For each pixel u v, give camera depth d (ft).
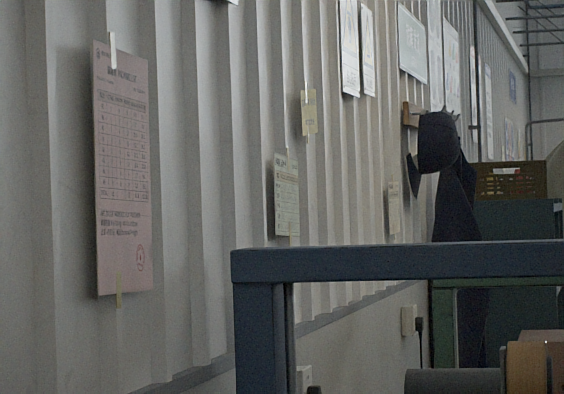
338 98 10.909
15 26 5.024
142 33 6.399
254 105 8.332
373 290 12.199
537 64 39.253
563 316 20.932
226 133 7.689
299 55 9.620
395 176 14.094
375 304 12.279
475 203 17.341
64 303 5.388
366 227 12.172
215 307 7.471
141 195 6.120
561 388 15.139
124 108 5.940
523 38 39.153
